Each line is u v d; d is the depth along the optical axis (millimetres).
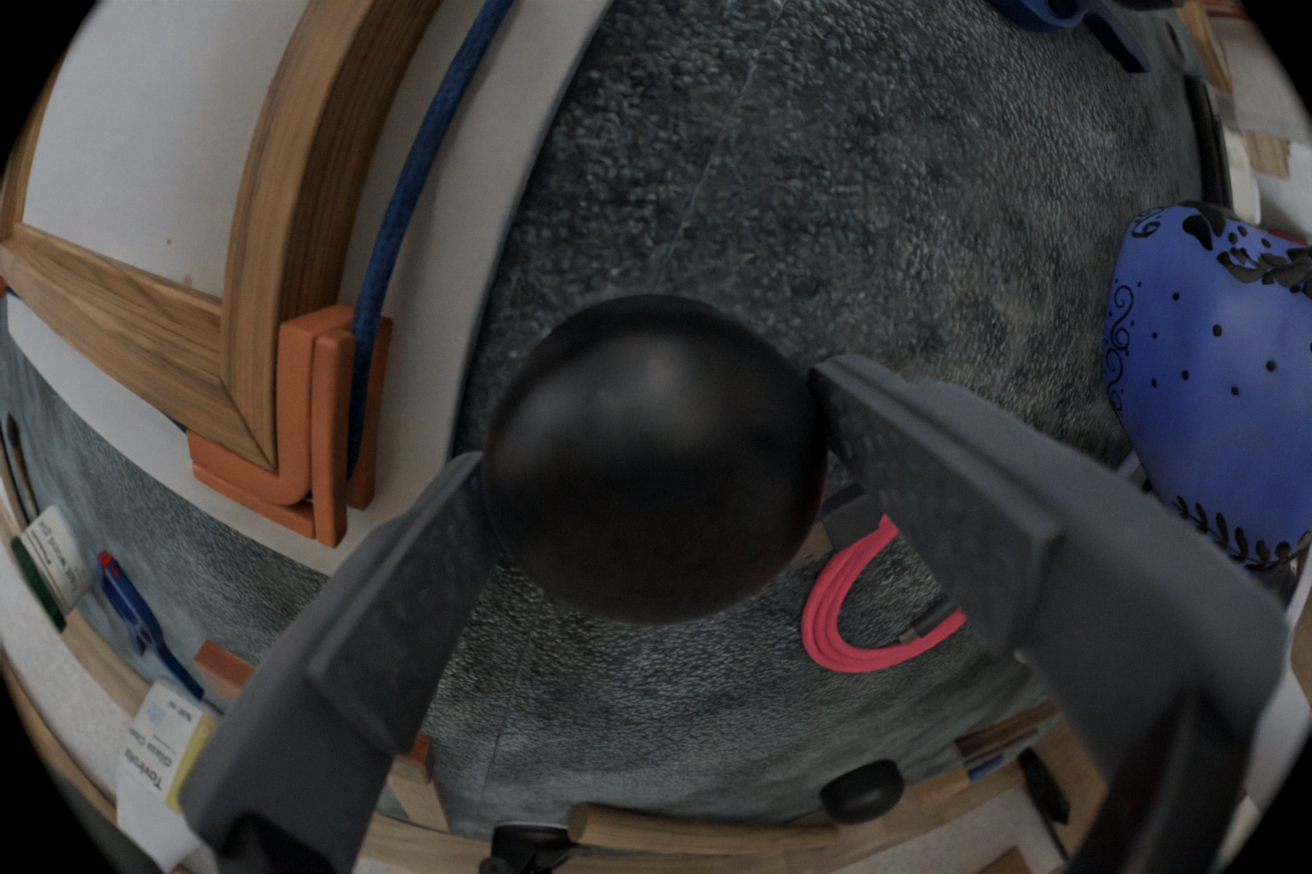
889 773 200
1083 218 79
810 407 62
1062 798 301
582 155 67
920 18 56
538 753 148
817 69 63
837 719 165
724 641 124
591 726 140
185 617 102
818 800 238
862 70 63
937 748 237
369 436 72
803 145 70
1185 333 55
